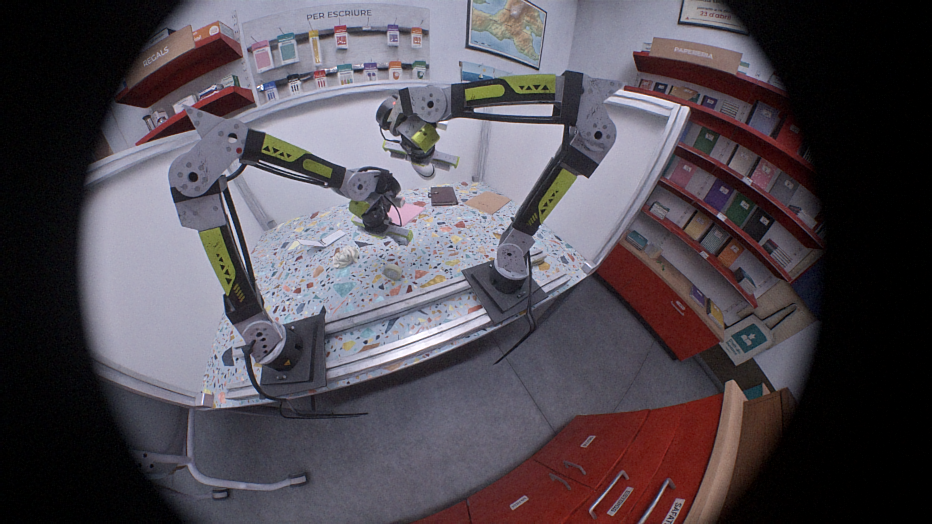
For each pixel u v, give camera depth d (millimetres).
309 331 330
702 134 477
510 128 762
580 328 1175
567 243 690
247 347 179
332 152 692
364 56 684
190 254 268
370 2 445
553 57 1055
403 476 554
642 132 292
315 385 263
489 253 625
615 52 708
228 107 452
